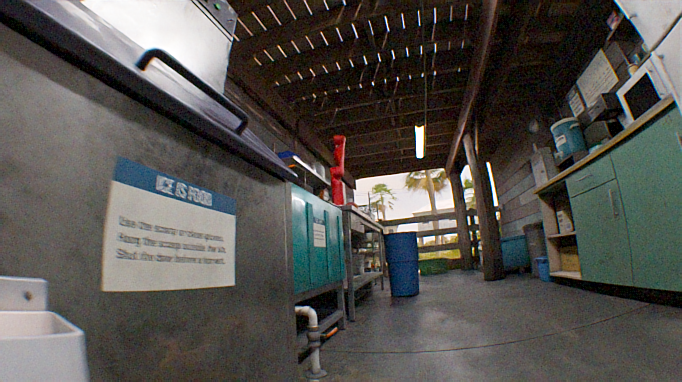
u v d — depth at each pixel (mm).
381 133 4077
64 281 189
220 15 959
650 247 659
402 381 764
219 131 458
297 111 3231
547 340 781
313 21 1909
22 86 156
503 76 2025
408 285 2591
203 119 416
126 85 284
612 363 422
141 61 310
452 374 745
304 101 3234
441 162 5193
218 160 477
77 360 116
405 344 1153
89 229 230
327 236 1386
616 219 932
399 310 1960
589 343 607
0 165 138
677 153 484
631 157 782
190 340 336
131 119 301
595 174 1111
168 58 337
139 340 257
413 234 2763
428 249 5086
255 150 563
